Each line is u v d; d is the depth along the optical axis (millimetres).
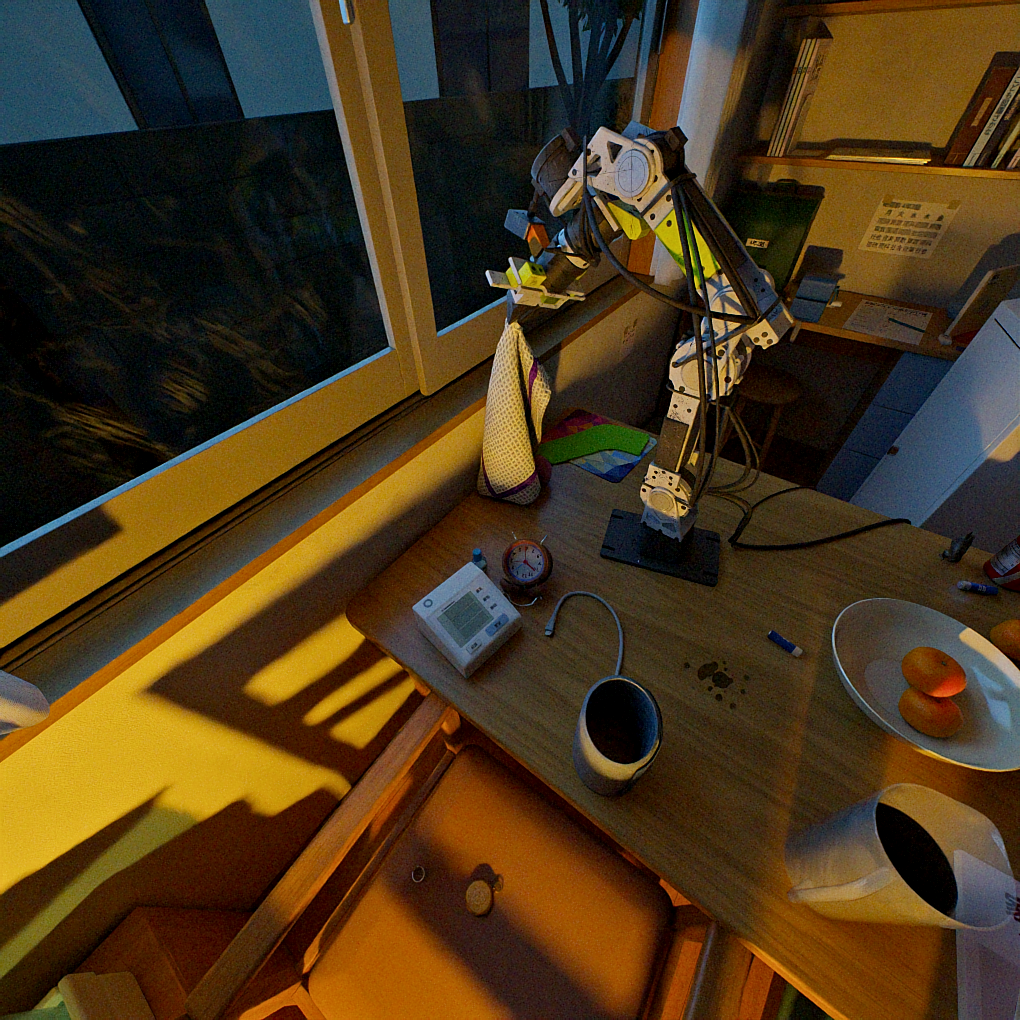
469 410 844
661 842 525
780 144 1379
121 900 668
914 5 1082
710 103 919
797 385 1723
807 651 686
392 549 851
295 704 809
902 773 568
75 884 591
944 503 1048
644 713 534
